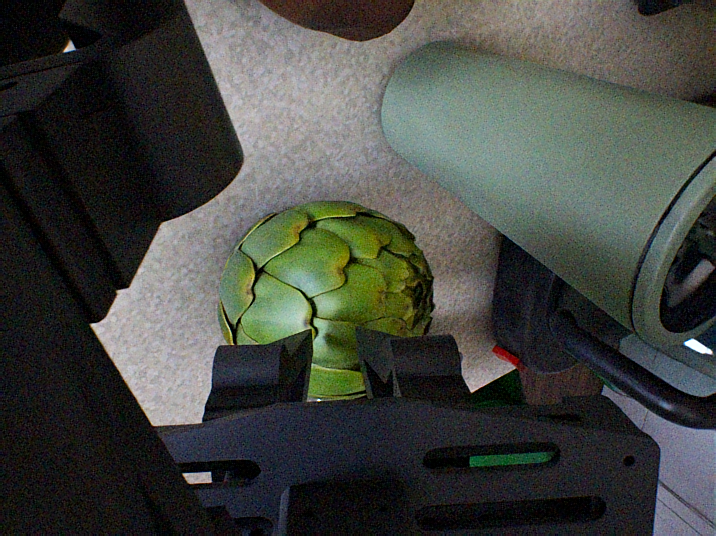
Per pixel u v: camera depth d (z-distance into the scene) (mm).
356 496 146
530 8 370
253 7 282
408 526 136
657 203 214
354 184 361
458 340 491
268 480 150
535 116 262
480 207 294
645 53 447
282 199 339
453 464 170
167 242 314
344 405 147
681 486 2738
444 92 303
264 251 284
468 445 151
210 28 276
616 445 153
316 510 141
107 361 62
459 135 291
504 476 153
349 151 348
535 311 450
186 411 374
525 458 1083
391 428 149
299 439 148
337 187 356
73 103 60
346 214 287
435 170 316
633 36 431
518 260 436
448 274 446
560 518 159
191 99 71
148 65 66
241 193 324
